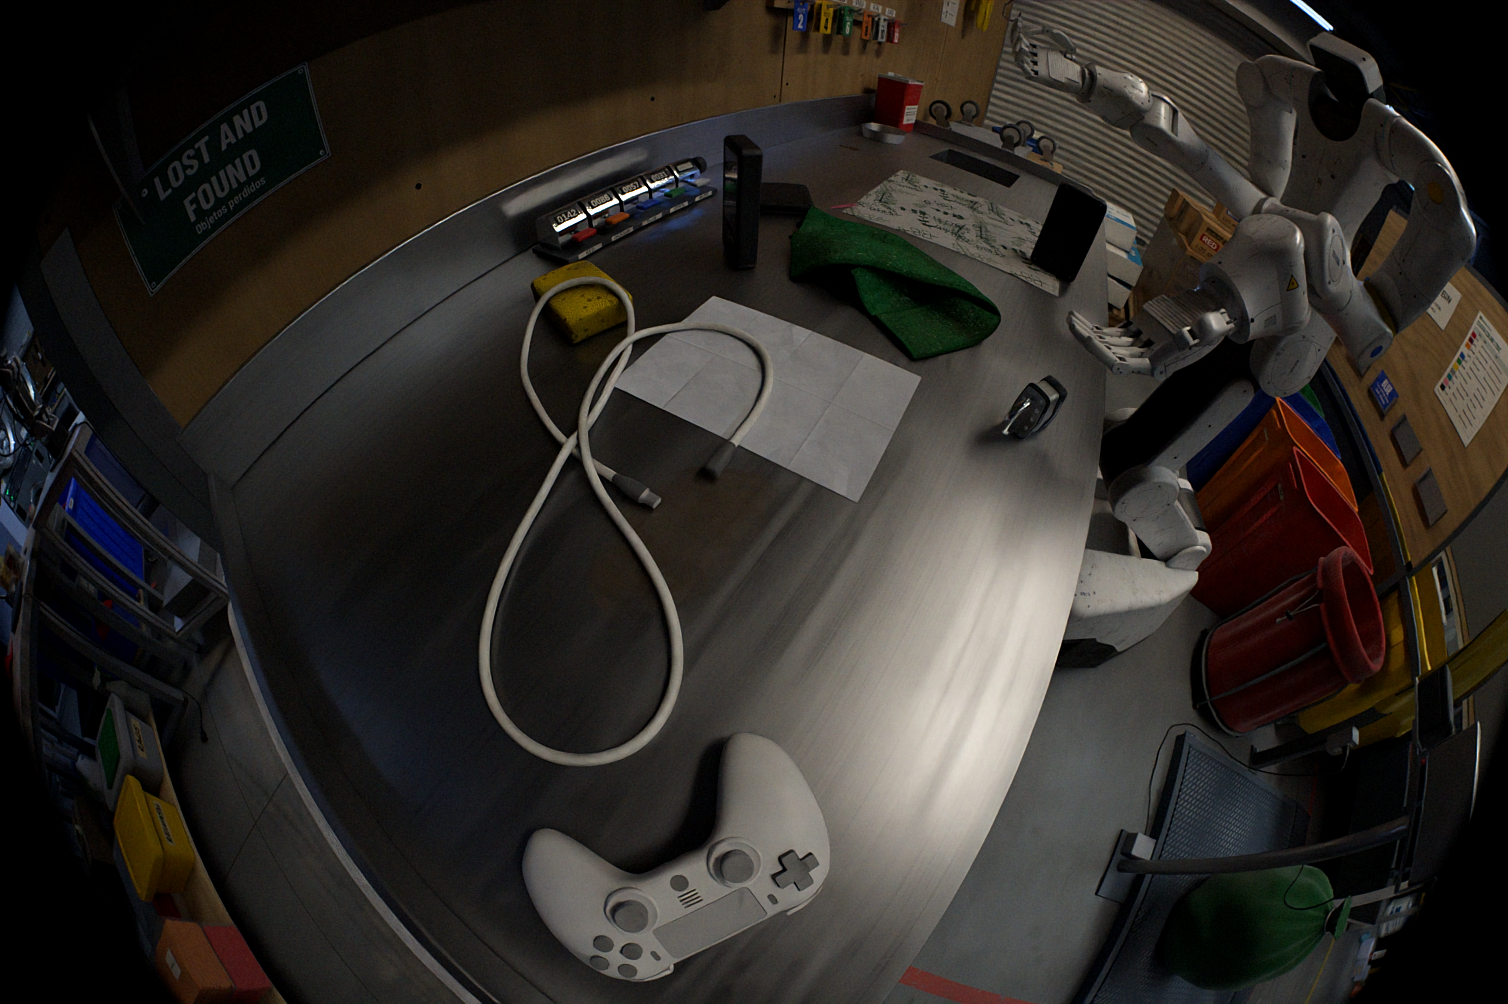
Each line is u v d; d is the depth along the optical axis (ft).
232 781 2.097
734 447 1.155
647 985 0.518
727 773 0.679
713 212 2.026
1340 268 0.529
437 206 1.339
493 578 0.949
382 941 1.801
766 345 1.429
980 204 2.480
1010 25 7.099
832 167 2.592
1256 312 0.742
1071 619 2.724
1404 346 1.559
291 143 0.670
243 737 2.425
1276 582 3.036
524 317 1.492
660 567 0.997
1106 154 8.330
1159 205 8.256
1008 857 2.707
